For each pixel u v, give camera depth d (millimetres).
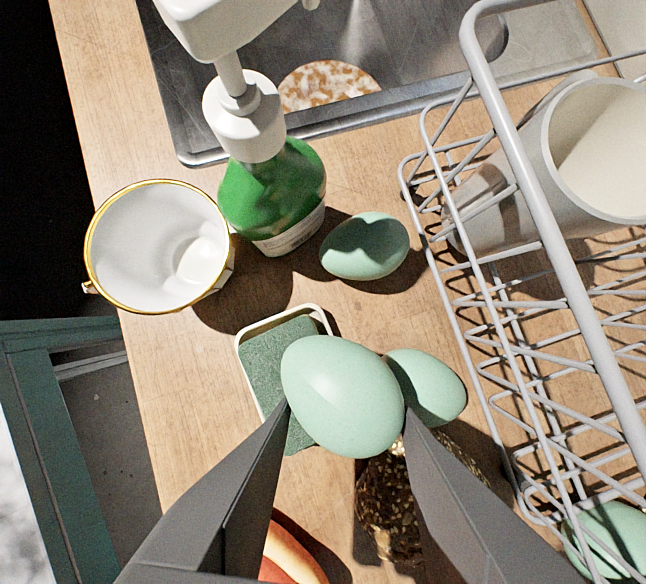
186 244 197
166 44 227
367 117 225
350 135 227
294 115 224
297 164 116
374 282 211
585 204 100
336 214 217
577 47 248
